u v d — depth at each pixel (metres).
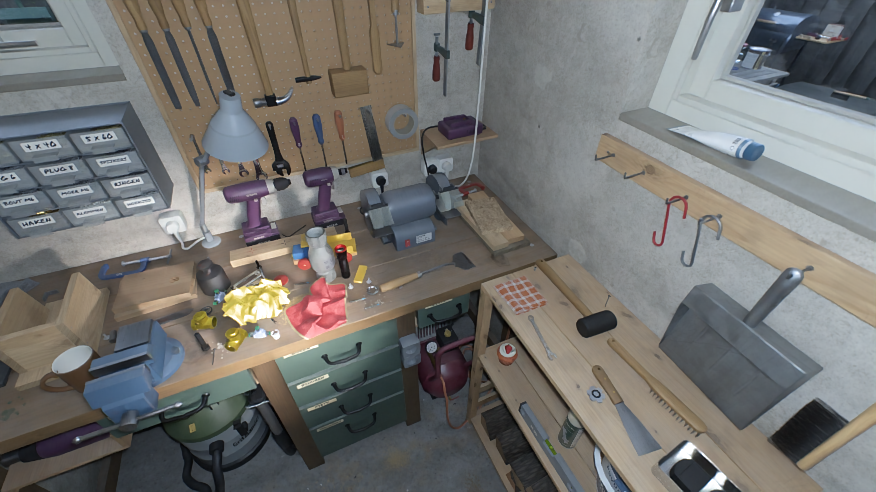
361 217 1.512
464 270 1.283
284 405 1.296
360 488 1.593
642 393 0.931
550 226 1.375
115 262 1.316
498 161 1.583
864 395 0.680
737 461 0.817
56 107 1.040
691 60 0.878
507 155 1.508
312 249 1.152
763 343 0.721
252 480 1.618
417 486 1.598
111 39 1.003
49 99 1.025
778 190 0.710
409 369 1.487
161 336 1.022
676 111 0.940
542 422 1.238
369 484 1.604
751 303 0.809
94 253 1.304
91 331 1.050
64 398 0.947
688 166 0.852
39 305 1.096
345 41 1.163
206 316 1.080
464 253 1.348
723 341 0.834
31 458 1.049
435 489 1.590
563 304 1.144
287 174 1.378
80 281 1.074
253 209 1.308
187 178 1.279
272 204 1.457
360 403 1.445
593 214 1.160
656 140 0.905
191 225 1.379
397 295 1.198
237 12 1.052
